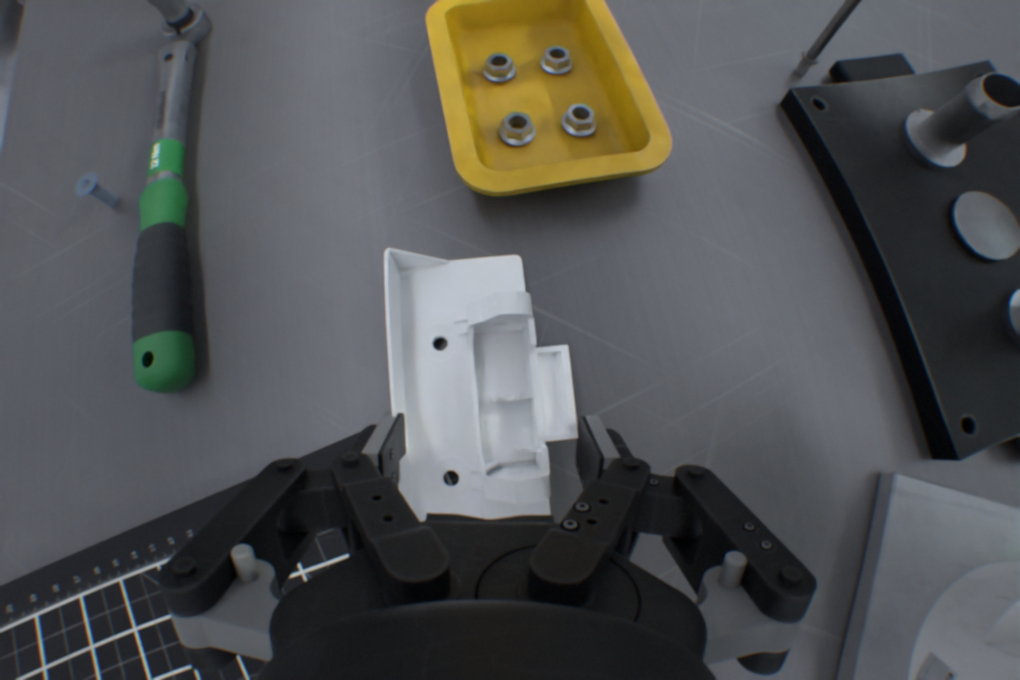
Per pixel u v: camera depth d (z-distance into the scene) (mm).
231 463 189
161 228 190
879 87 217
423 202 215
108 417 193
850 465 186
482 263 199
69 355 200
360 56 237
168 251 189
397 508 99
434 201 215
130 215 218
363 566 87
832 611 171
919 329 183
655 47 238
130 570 174
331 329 202
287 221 214
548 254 208
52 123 236
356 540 107
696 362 197
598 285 205
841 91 215
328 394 195
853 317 201
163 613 170
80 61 248
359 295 205
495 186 188
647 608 77
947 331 183
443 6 215
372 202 215
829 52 242
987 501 168
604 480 123
